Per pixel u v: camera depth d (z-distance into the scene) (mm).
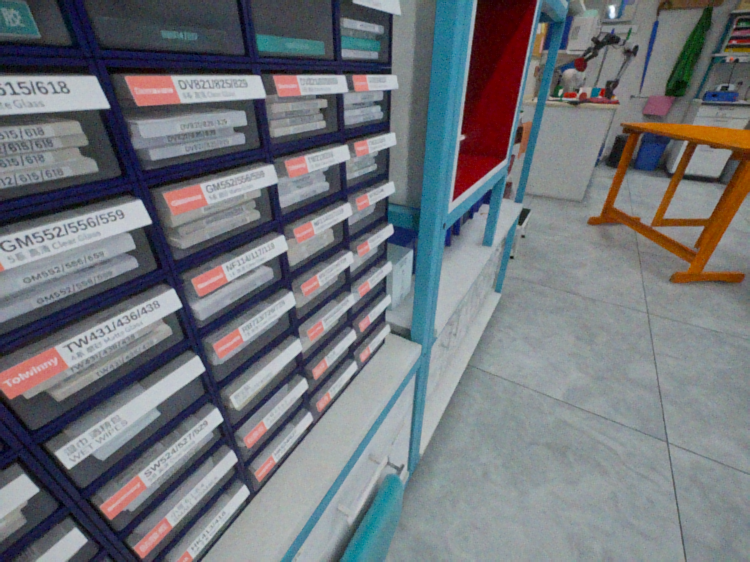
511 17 791
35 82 166
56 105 173
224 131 286
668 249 2073
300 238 363
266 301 420
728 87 3571
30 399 238
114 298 233
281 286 377
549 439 1101
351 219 489
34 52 171
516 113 881
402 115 569
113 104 204
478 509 923
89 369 245
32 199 185
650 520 906
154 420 303
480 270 992
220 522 376
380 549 659
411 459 911
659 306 1740
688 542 864
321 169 399
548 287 1883
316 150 423
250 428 418
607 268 2074
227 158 278
